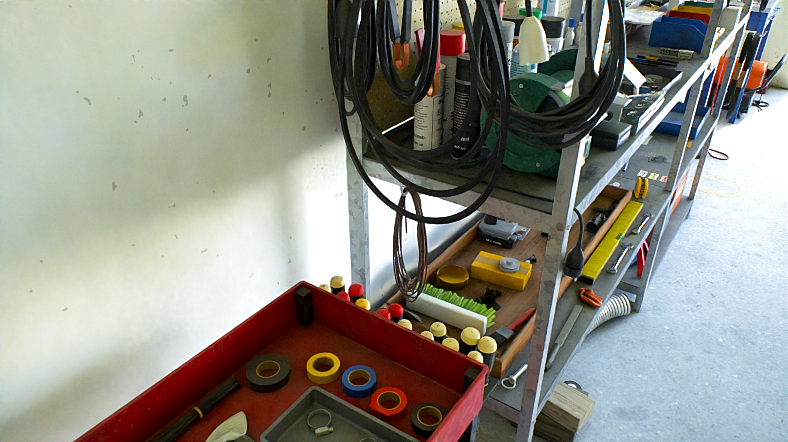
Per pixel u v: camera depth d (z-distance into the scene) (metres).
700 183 3.753
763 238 3.171
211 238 1.158
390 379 1.067
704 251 3.057
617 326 2.538
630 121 1.498
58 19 0.805
